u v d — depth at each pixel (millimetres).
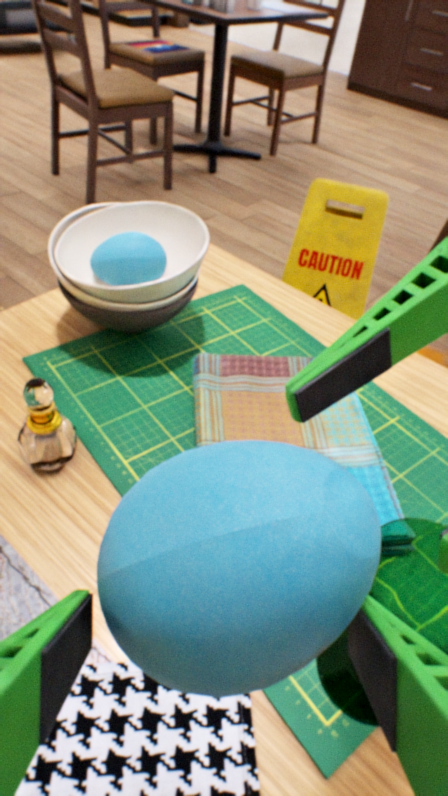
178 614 105
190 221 572
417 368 604
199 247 559
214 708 330
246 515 103
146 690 334
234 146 3287
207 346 592
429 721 82
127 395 523
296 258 1464
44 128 3200
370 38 4268
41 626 108
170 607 105
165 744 313
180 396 529
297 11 2575
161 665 111
